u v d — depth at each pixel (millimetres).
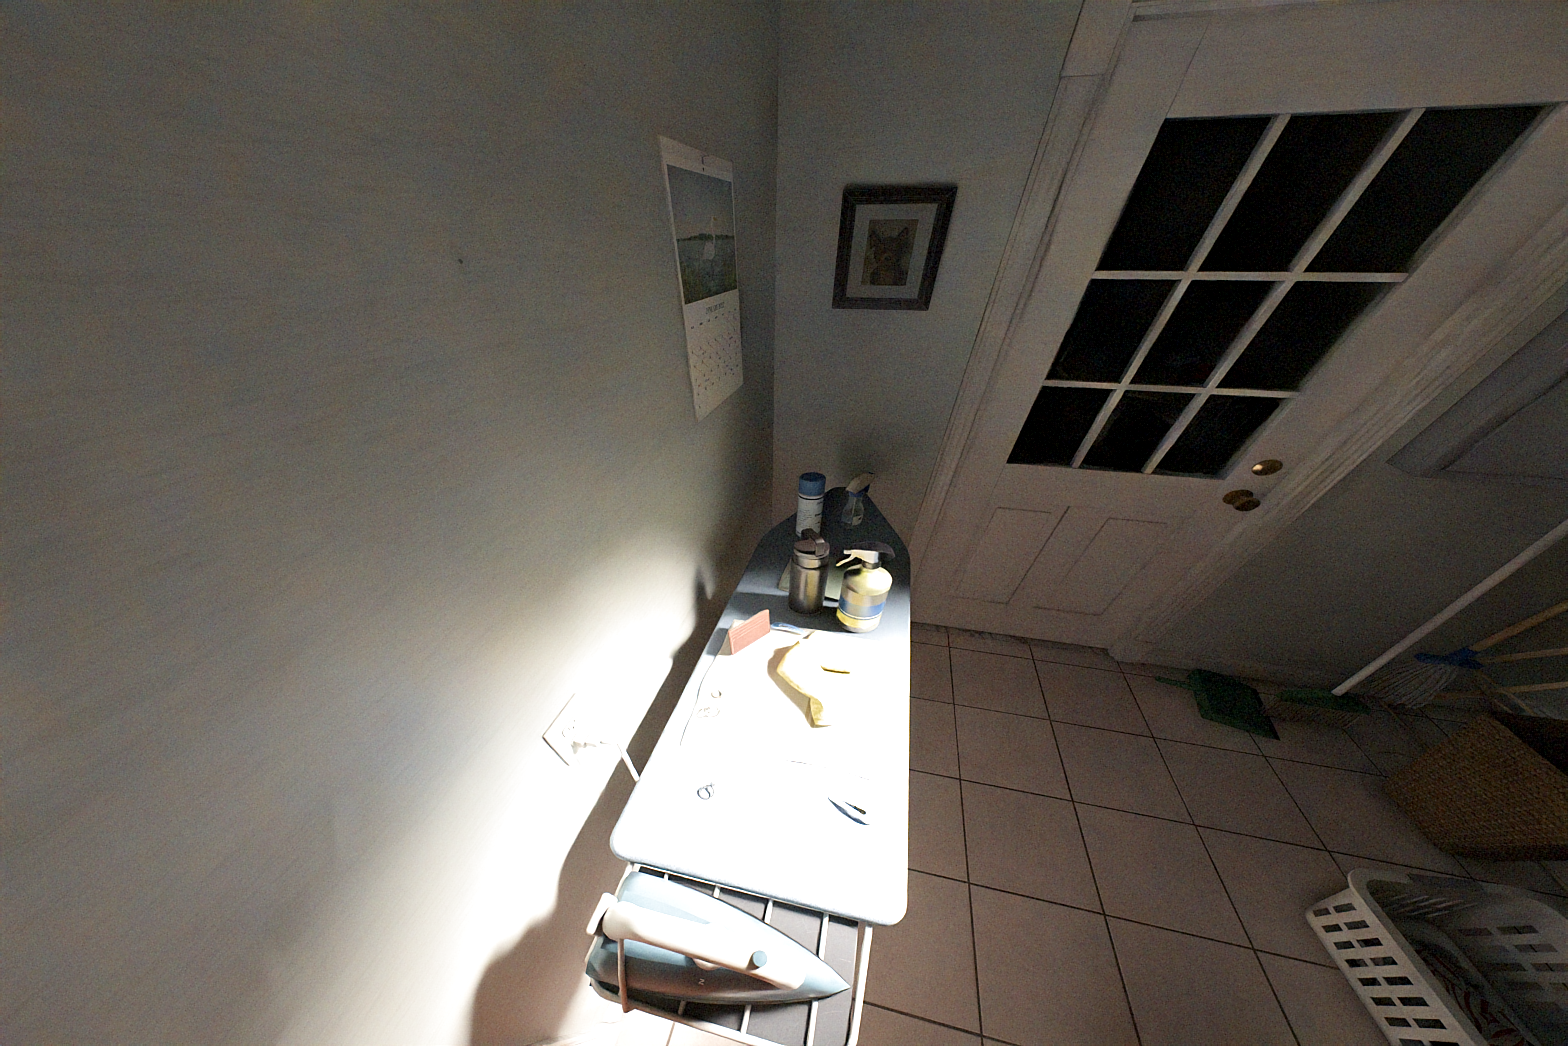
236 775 259
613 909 492
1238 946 1117
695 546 941
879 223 1001
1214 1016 1016
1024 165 900
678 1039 990
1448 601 1386
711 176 679
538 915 614
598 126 438
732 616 993
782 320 1203
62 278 175
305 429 259
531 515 452
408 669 352
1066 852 1287
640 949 493
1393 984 1031
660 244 586
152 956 239
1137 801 1401
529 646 487
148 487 206
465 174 321
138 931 232
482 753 449
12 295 166
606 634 647
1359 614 1486
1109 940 1126
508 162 352
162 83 189
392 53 265
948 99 857
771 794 677
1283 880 1229
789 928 562
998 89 835
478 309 351
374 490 302
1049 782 1451
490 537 406
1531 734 1226
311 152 239
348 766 321
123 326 191
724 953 449
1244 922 1155
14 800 188
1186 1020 1011
